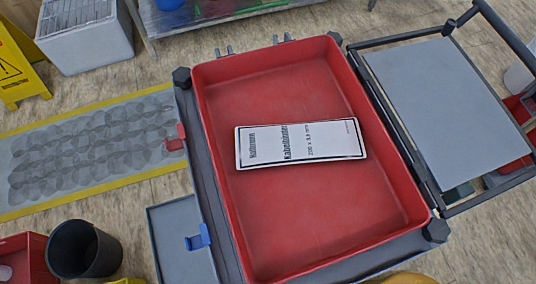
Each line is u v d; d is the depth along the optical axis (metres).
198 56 1.887
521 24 2.223
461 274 1.344
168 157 1.559
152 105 1.702
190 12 1.792
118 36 1.682
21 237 1.155
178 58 1.874
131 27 1.949
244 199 0.528
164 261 1.169
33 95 1.709
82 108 1.674
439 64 0.673
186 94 0.629
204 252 1.195
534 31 2.196
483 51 2.037
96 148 1.562
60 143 1.565
